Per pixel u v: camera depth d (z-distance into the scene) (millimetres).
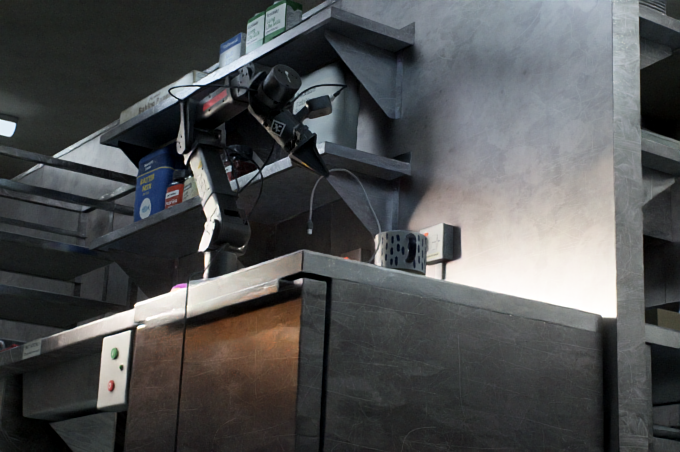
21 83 6363
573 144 2853
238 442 2334
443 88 3266
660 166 2972
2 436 3442
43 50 5966
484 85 3138
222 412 2398
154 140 4210
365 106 3529
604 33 2843
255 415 2306
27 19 5653
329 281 2302
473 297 2481
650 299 6409
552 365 2565
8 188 4163
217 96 2708
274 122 2536
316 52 3486
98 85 6344
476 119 3137
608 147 2766
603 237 2727
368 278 2345
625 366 2642
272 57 3530
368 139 3488
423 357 2382
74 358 3189
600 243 2731
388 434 2302
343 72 3382
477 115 3137
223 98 2680
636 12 2882
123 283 4512
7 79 6322
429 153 3261
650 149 2871
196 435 2457
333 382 2256
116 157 4757
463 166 3143
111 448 2913
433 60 3322
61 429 3362
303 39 3409
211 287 2508
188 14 5532
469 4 3246
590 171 2795
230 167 3703
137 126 4092
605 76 2814
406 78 3401
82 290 4771
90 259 4328
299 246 3660
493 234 3008
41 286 5082
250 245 3743
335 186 3247
